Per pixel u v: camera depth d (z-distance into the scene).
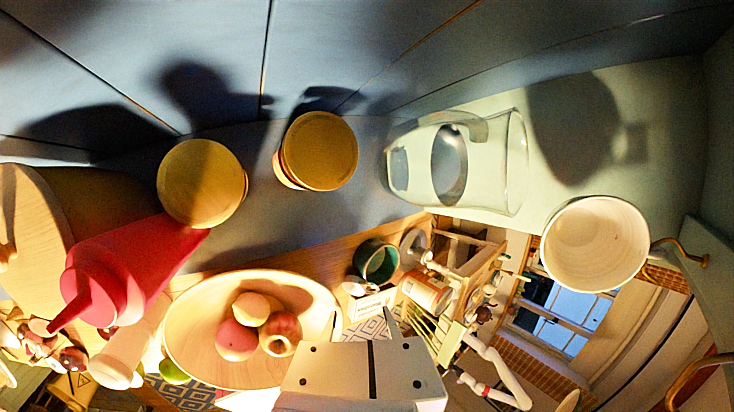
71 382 0.646
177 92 0.100
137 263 0.067
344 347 0.132
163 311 0.213
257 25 0.061
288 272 0.196
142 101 0.093
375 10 0.053
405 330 1.907
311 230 0.252
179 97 0.107
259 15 0.055
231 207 0.128
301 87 0.136
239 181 0.126
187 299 0.185
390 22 0.060
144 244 0.080
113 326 0.175
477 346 0.786
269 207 0.230
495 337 1.059
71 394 0.577
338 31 0.070
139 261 0.069
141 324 0.162
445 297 0.265
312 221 0.249
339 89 0.147
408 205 0.292
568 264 0.059
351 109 0.208
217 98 0.127
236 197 0.127
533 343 0.753
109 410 1.072
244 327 0.228
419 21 0.055
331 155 0.139
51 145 0.079
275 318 0.236
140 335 0.151
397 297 0.372
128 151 0.170
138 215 0.145
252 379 0.242
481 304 0.950
